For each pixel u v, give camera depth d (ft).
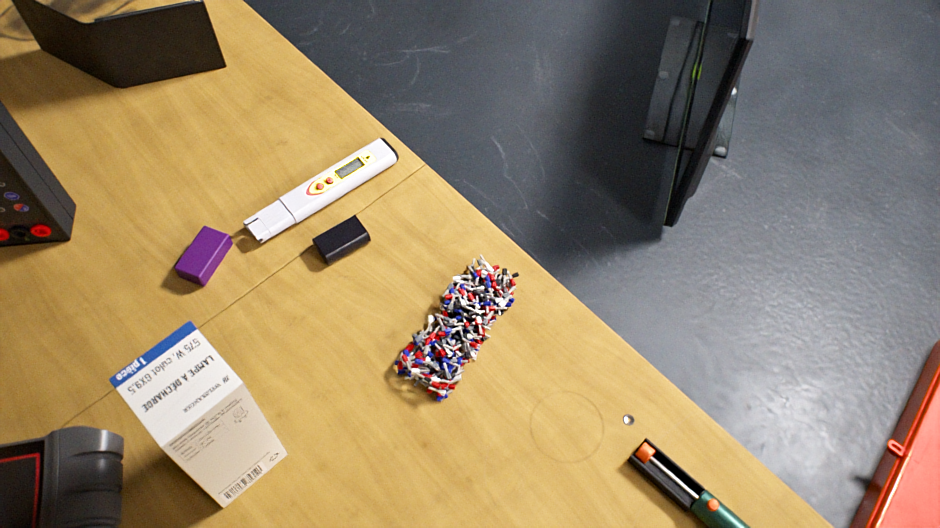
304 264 2.321
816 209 6.024
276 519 1.942
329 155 2.533
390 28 6.983
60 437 1.915
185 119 2.604
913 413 4.951
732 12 4.951
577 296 5.606
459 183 6.109
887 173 6.212
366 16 7.058
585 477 2.006
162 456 2.020
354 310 2.245
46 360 2.153
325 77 2.709
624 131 6.402
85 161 2.508
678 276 5.701
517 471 2.011
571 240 5.850
